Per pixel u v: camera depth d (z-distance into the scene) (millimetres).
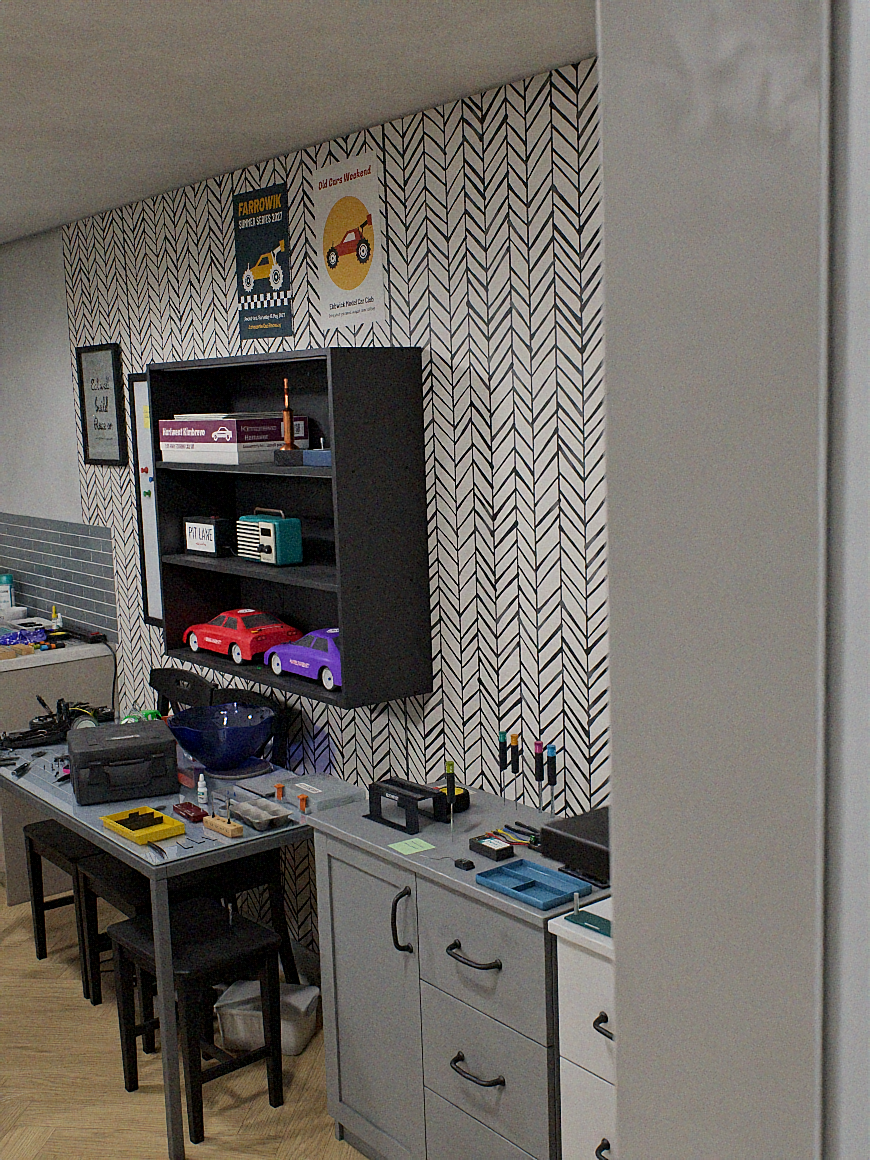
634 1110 652
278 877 3833
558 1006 2457
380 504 3165
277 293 3693
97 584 4933
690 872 604
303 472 3194
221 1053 3258
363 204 3320
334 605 3631
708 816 591
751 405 546
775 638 550
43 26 2299
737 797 576
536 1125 2500
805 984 558
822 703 539
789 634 544
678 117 560
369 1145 3062
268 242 3700
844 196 507
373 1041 2950
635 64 575
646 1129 647
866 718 540
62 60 2528
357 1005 2987
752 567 555
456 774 3283
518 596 3017
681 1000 618
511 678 3070
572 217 2742
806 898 553
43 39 2380
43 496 5273
